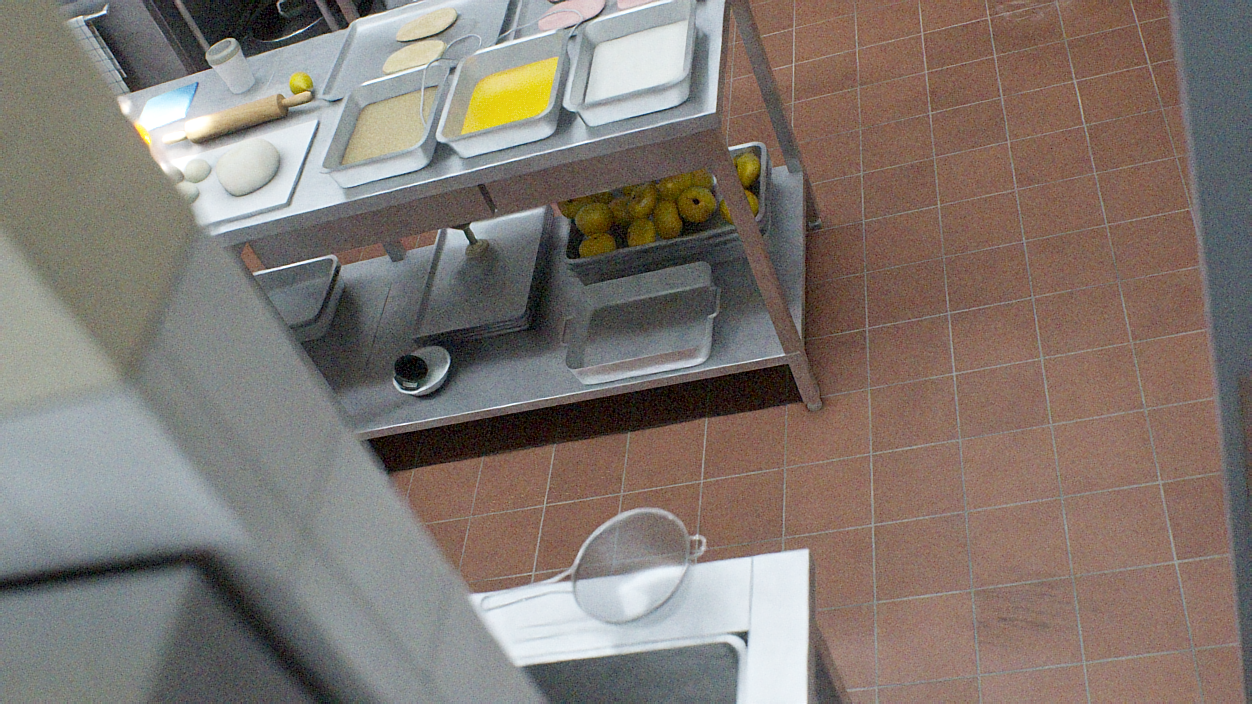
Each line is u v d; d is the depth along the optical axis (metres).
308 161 3.217
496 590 3.356
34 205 0.599
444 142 2.933
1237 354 1.391
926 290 3.528
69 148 0.628
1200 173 1.246
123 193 0.659
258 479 0.724
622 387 3.395
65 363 0.630
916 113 4.027
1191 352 3.098
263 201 3.142
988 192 3.692
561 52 3.011
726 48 2.973
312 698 0.812
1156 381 3.079
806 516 3.176
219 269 0.724
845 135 4.073
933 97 4.049
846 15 4.498
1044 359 3.238
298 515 0.754
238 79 3.557
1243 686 1.801
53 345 0.622
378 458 3.730
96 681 0.660
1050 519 2.936
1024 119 3.841
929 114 4.003
